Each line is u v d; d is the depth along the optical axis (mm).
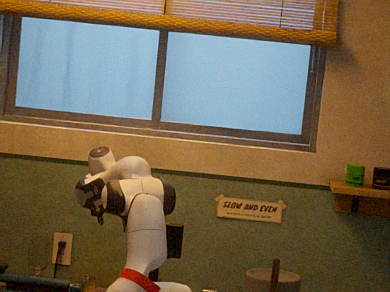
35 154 4141
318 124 4122
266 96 4155
